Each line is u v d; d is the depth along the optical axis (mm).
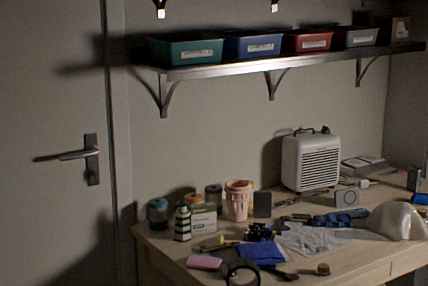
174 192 2144
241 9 2112
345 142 2604
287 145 2298
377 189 2377
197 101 2102
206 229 1984
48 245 1910
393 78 2636
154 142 2043
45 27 1731
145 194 2075
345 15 2412
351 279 1813
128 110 1955
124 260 2076
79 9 1775
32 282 1910
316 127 2477
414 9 2483
